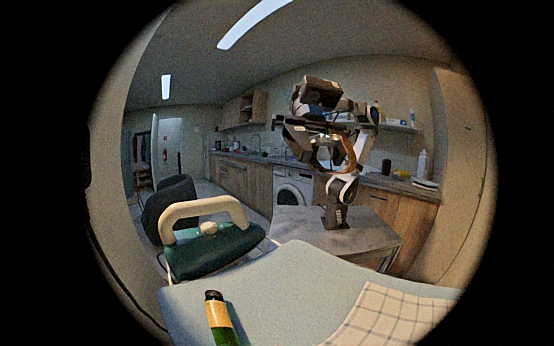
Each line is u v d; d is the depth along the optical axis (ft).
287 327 0.368
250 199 7.508
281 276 0.733
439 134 2.197
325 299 0.545
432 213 2.046
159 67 2.914
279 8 1.705
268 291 0.607
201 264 0.655
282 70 6.824
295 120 0.756
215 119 13.640
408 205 2.596
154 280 0.466
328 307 0.485
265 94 8.172
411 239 2.474
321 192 4.449
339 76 4.992
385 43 2.356
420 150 3.363
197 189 10.475
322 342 0.257
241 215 0.959
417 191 2.313
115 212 0.282
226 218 6.744
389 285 0.522
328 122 0.808
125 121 5.361
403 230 2.682
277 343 0.264
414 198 2.466
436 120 2.304
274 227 1.522
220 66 5.424
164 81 4.273
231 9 1.386
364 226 1.511
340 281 0.668
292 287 0.647
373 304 0.421
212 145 12.313
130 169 6.458
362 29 2.118
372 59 3.625
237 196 9.111
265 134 8.936
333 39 3.296
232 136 12.294
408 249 2.506
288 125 0.744
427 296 0.257
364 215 1.788
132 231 0.468
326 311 0.459
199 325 0.253
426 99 2.603
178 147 14.557
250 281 0.666
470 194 1.040
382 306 0.382
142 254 0.495
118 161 0.385
